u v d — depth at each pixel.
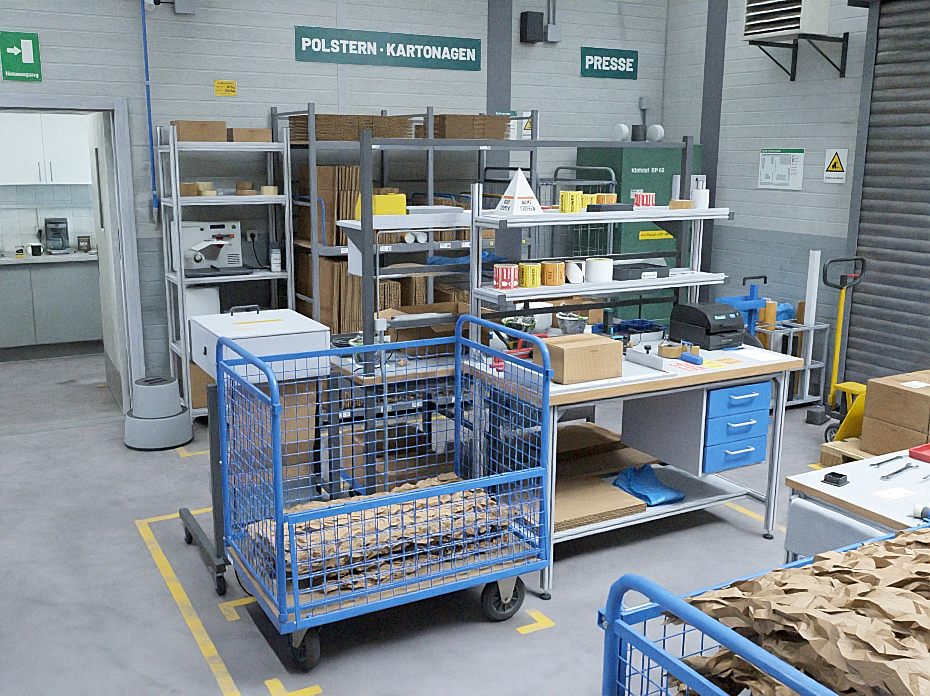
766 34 6.379
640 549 4.359
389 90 6.830
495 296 3.968
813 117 6.705
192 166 6.247
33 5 5.616
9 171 7.907
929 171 5.851
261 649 3.464
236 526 3.897
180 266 5.892
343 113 6.690
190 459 5.569
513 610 3.690
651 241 7.245
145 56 5.909
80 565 4.148
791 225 6.974
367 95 6.755
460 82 7.100
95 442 5.876
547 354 3.451
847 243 6.420
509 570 3.450
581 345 3.769
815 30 6.166
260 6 6.268
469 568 3.460
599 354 3.797
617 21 7.691
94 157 6.714
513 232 4.474
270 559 3.494
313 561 3.074
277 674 3.300
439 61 6.975
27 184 8.284
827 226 6.689
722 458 4.215
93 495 4.982
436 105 7.037
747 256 7.389
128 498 4.943
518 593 3.690
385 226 4.047
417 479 4.505
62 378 7.492
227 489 3.658
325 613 3.187
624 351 4.393
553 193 7.682
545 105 7.505
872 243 6.263
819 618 1.382
